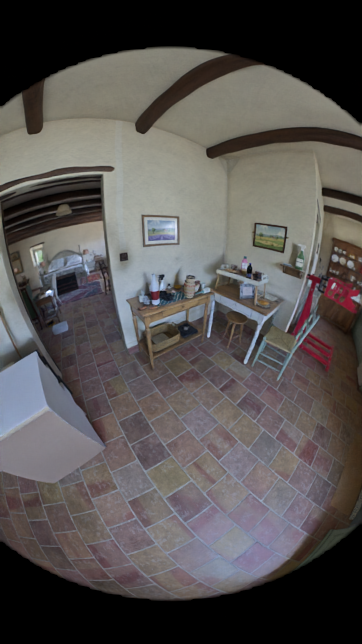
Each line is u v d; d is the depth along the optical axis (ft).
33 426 1.174
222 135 2.245
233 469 2.351
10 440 0.837
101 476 2.176
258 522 0.923
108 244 3.744
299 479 1.493
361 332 4.541
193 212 4.731
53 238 15.599
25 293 6.080
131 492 1.940
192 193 4.259
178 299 4.748
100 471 2.289
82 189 6.200
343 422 2.167
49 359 4.215
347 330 6.170
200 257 6.020
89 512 1.239
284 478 1.712
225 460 2.604
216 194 4.788
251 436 3.047
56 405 1.711
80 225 17.221
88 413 3.737
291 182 2.618
